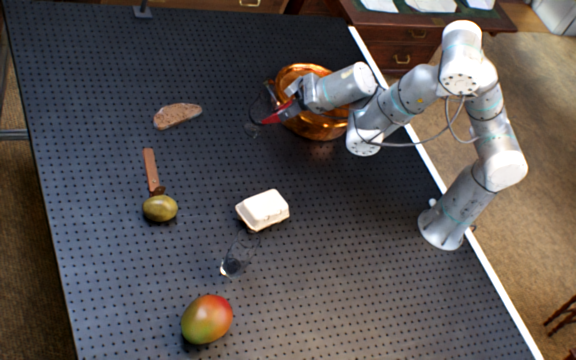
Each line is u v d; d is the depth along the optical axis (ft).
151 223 6.989
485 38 16.730
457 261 8.044
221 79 8.598
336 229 7.737
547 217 13.481
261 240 7.308
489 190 7.458
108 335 6.134
